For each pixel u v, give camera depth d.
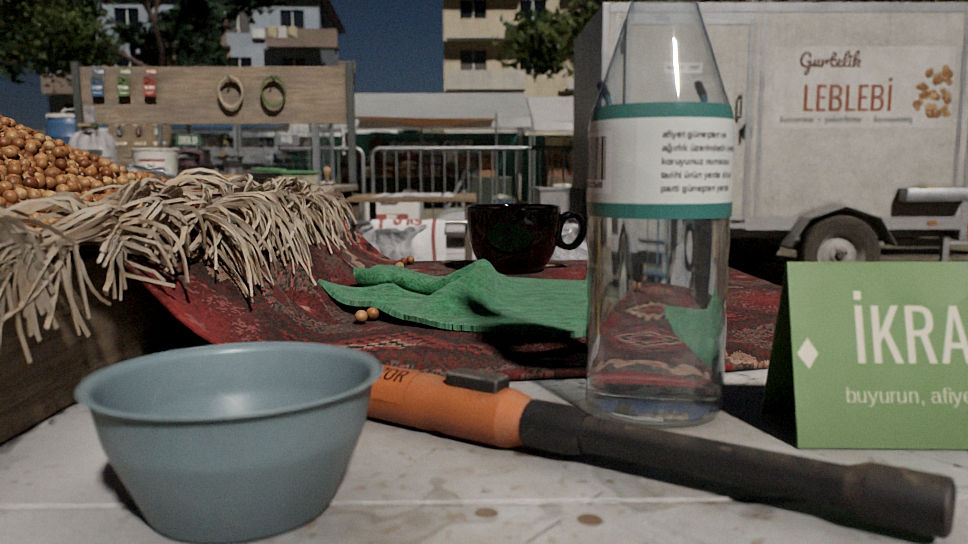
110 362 0.411
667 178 0.317
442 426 0.318
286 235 0.583
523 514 0.252
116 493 0.270
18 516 0.252
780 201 5.460
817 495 0.242
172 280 0.413
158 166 3.136
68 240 0.330
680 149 0.316
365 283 0.669
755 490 0.270
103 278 0.404
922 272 0.320
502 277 0.692
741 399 0.378
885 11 5.291
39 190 0.529
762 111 5.371
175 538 0.232
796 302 0.319
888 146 5.419
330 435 0.231
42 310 0.309
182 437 0.211
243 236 0.485
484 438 0.308
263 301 0.486
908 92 5.370
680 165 0.316
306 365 0.292
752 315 0.572
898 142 5.417
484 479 0.281
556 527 0.243
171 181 0.568
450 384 0.320
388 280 0.657
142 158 3.121
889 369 0.314
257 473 0.219
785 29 5.300
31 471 0.290
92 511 0.255
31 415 0.337
